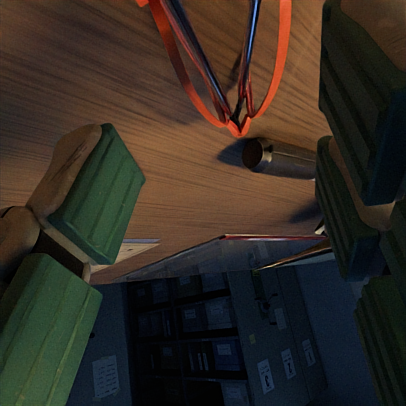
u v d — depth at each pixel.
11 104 0.098
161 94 0.107
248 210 0.278
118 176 0.064
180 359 3.145
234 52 0.095
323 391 3.257
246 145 0.149
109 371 1.757
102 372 1.728
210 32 0.086
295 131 0.151
